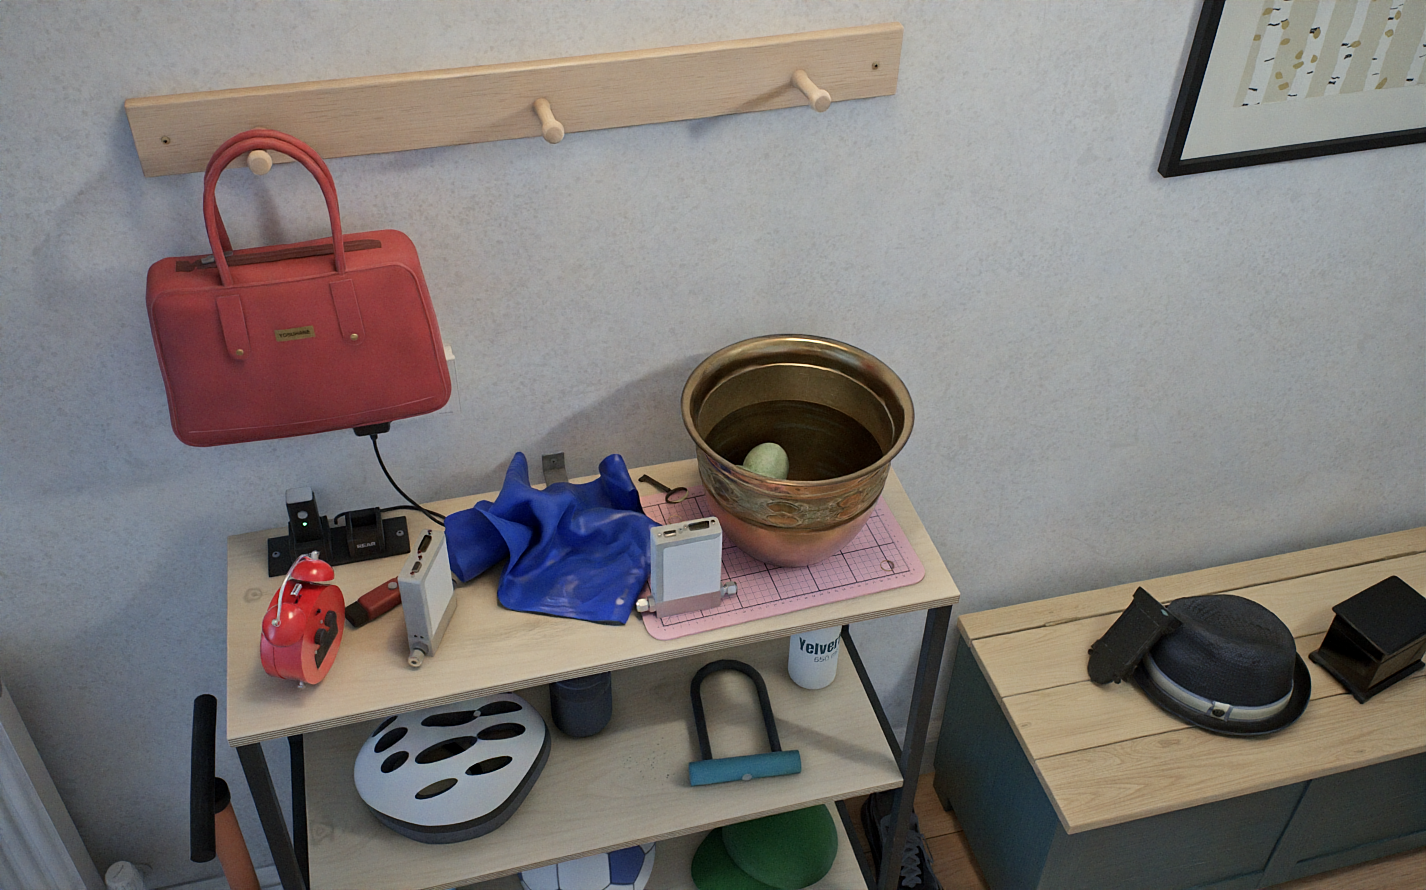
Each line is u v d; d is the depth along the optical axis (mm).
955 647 2325
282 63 1381
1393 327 2077
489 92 1437
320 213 1497
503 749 1820
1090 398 2008
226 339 1422
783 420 1780
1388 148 1840
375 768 1797
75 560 1721
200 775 1750
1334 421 2187
